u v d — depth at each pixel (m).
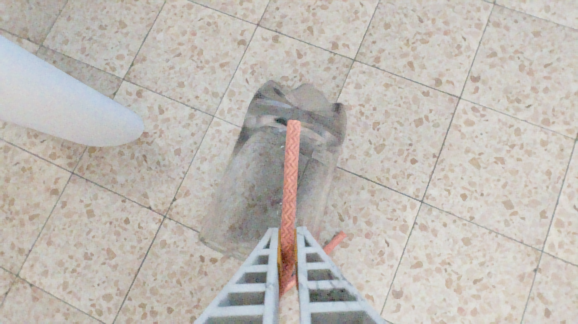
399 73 0.277
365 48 0.283
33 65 0.173
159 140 0.281
